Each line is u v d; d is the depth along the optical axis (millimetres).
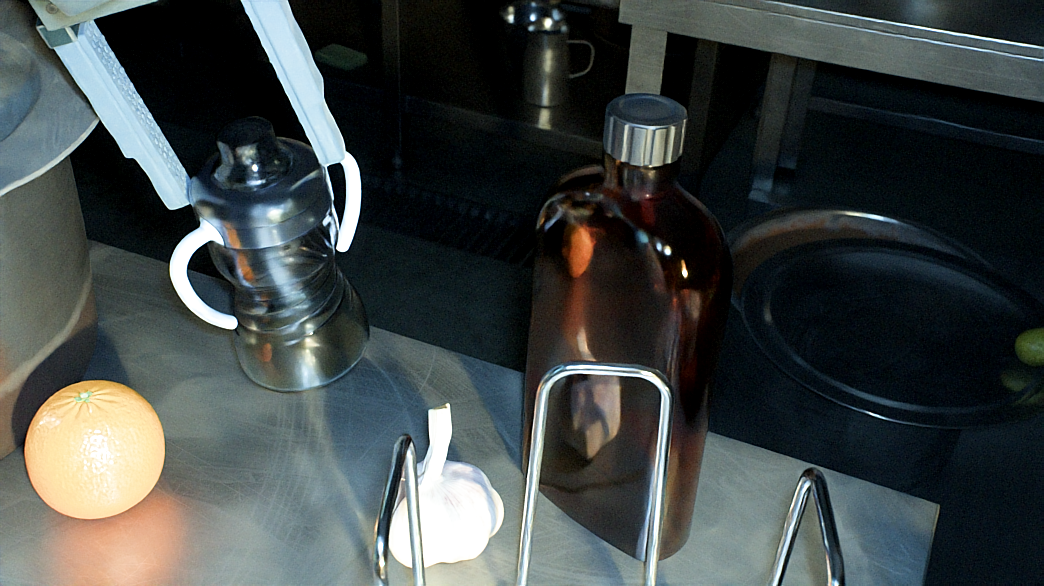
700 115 2226
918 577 547
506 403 636
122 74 515
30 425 543
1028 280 2115
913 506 585
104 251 745
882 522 575
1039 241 2446
